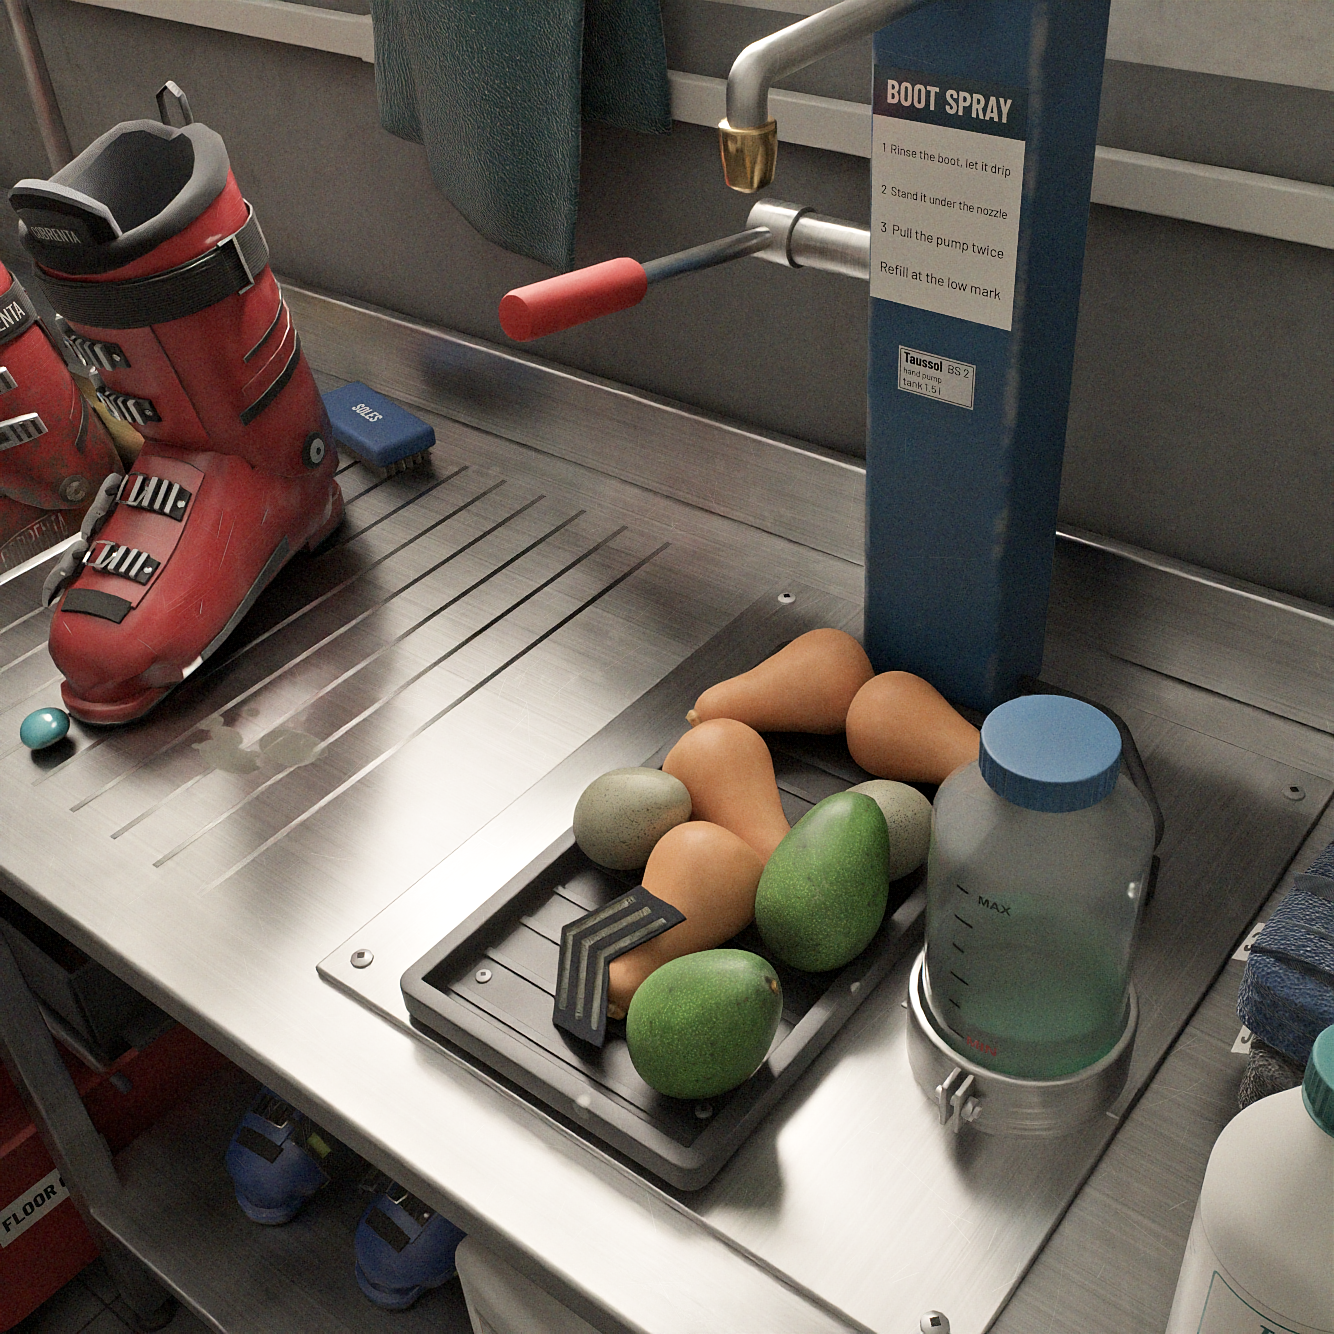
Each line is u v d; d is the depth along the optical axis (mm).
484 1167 793
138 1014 1603
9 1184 1524
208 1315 1428
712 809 919
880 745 947
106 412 1562
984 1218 746
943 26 782
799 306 1148
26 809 1036
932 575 978
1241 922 883
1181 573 1021
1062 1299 717
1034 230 818
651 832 888
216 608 1115
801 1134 790
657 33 1067
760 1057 767
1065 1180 759
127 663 1069
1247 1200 558
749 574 1200
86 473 1420
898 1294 718
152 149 1074
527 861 958
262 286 1098
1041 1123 770
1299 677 1004
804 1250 738
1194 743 1005
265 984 900
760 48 657
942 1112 770
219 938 931
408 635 1165
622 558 1229
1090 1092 764
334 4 1292
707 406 1262
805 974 863
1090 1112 775
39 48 1455
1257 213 884
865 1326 707
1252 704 1038
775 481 1210
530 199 1134
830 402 1178
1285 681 1012
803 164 1081
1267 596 993
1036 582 996
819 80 1038
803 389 1188
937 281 862
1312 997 730
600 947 857
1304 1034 740
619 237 1226
